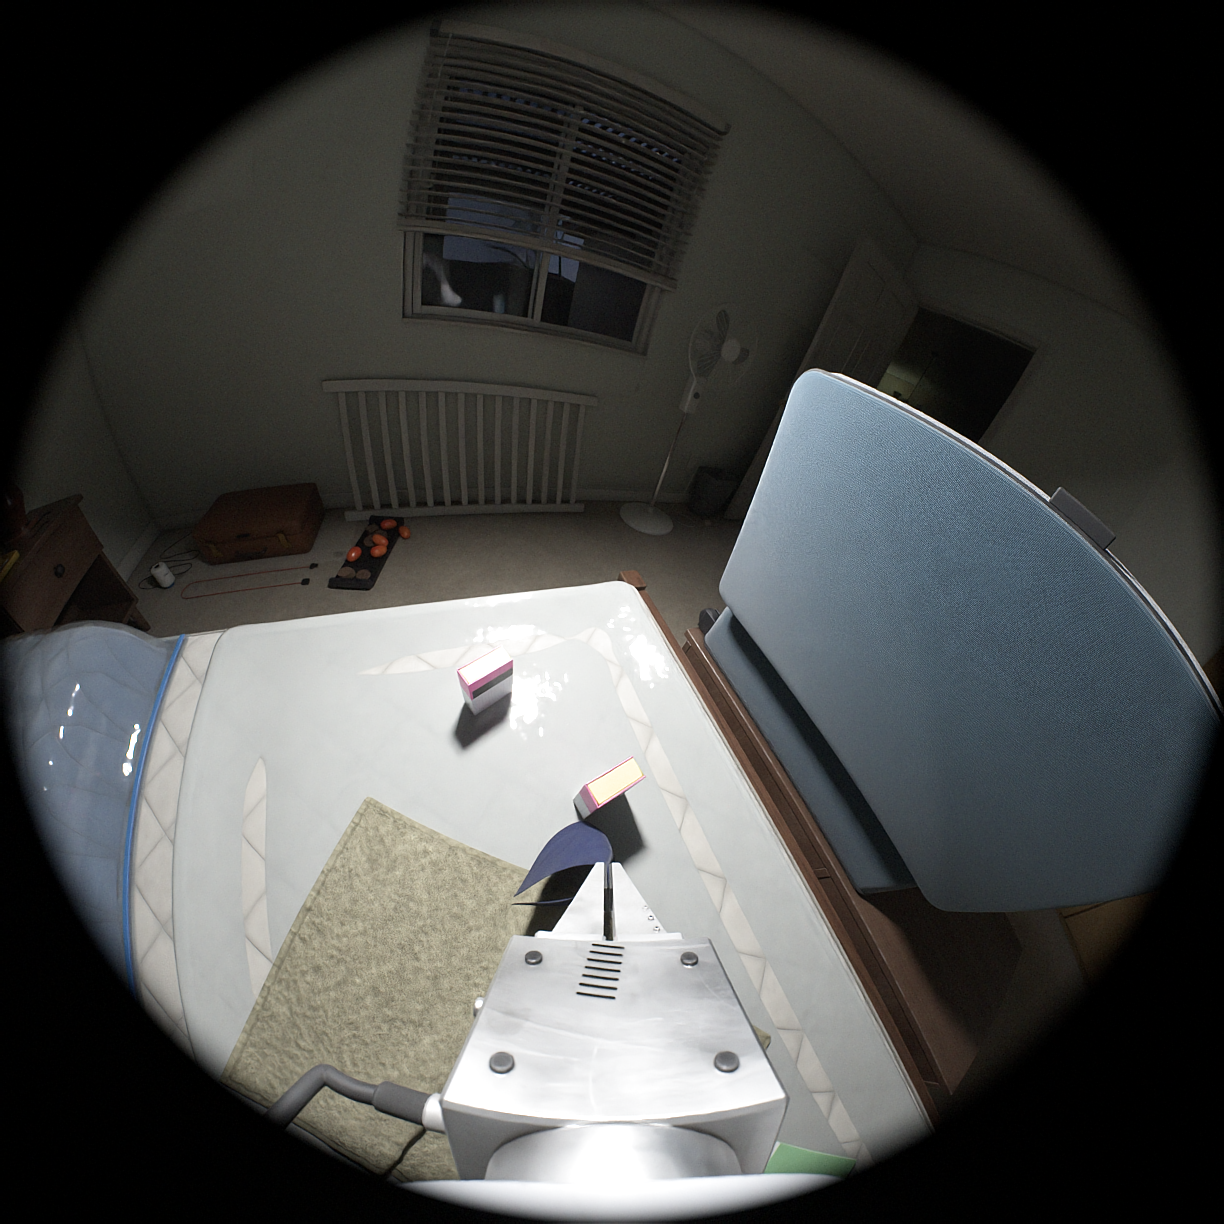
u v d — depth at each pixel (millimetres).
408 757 399
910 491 252
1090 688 129
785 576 448
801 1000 269
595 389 1583
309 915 229
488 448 1604
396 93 367
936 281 1289
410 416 1326
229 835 246
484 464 1660
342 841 298
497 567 1450
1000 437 1294
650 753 496
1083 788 126
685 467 2212
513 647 571
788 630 472
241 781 294
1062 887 123
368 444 1268
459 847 338
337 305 870
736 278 1330
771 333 1631
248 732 337
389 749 397
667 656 649
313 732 375
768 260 1282
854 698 379
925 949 346
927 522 245
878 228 1178
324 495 1382
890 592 301
